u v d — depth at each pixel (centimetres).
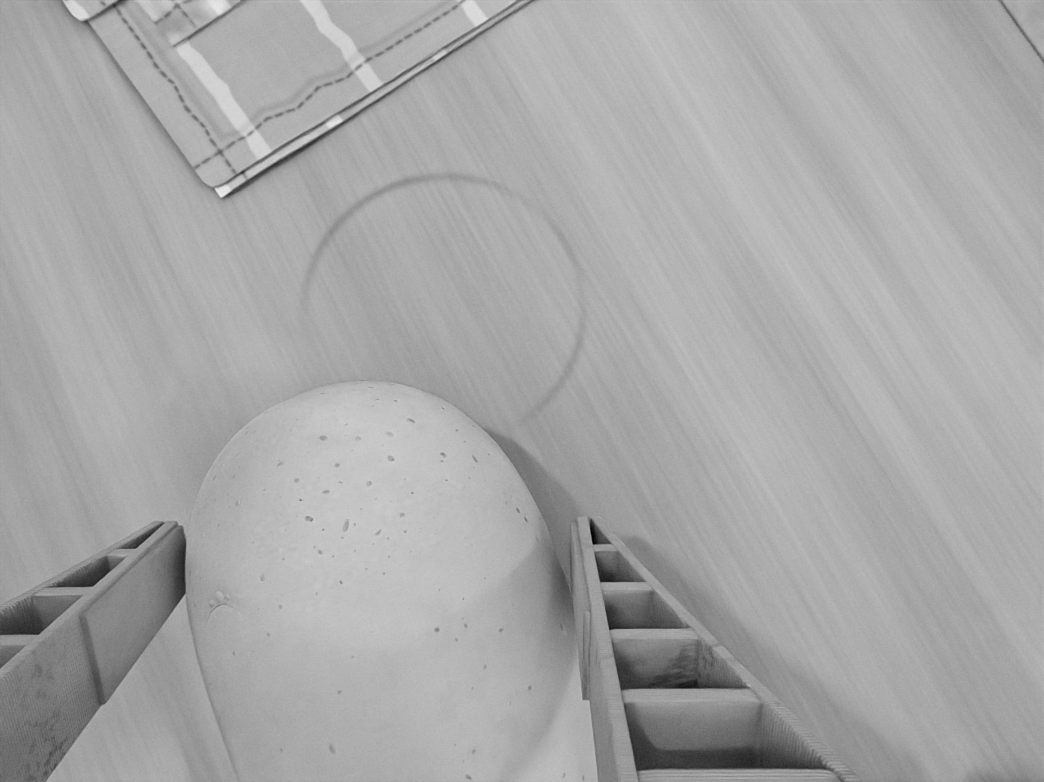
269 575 9.9
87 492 15.4
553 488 15.7
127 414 15.7
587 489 15.7
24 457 15.5
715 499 15.8
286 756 9.7
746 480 15.9
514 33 17.8
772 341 16.5
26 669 8.4
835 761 6.7
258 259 16.5
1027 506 16.0
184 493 15.4
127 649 10.3
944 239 17.1
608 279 16.7
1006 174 17.5
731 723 7.6
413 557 10.0
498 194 17.0
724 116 17.6
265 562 10.0
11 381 15.8
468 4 17.7
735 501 15.8
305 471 10.4
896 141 17.6
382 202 16.8
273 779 9.9
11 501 15.3
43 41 17.3
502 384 16.1
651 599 9.8
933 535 15.8
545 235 16.8
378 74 17.2
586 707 11.1
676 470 15.9
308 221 16.7
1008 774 14.9
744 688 7.8
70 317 16.1
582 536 11.2
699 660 8.7
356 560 9.8
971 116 17.8
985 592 15.6
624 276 16.7
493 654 10.1
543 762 10.2
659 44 17.9
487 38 17.7
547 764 10.3
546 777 10.2
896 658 15.3
